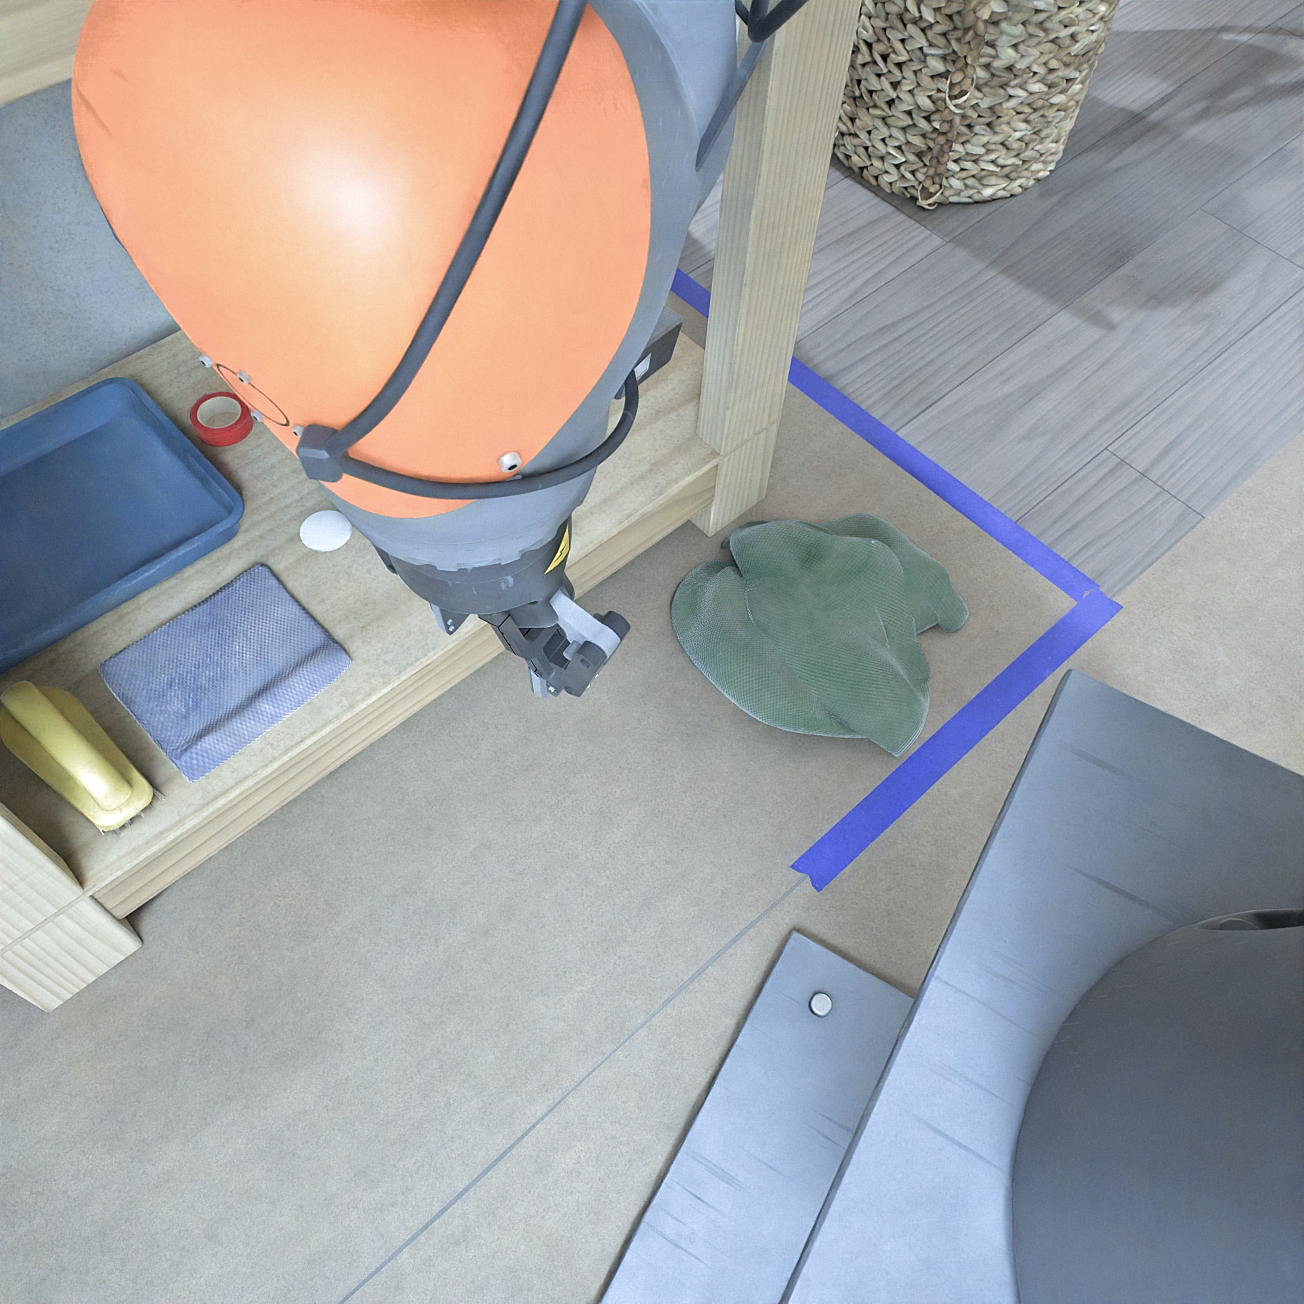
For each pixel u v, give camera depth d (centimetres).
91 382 118.8
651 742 115.5
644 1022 101.4
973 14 137.2
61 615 100.2
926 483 134.1
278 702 99.3
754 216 92.9
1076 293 151.8
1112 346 146.9
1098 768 45.8
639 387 121.4
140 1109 96.3
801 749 115.6
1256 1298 28.0
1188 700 120.2
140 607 105.0
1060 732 46.5
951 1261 36.6
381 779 112.3
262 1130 95.8
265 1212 92.7
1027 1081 39.5
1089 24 143.0
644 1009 101.8
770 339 108.1
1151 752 46.2
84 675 101.2
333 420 28.0
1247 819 44.9
